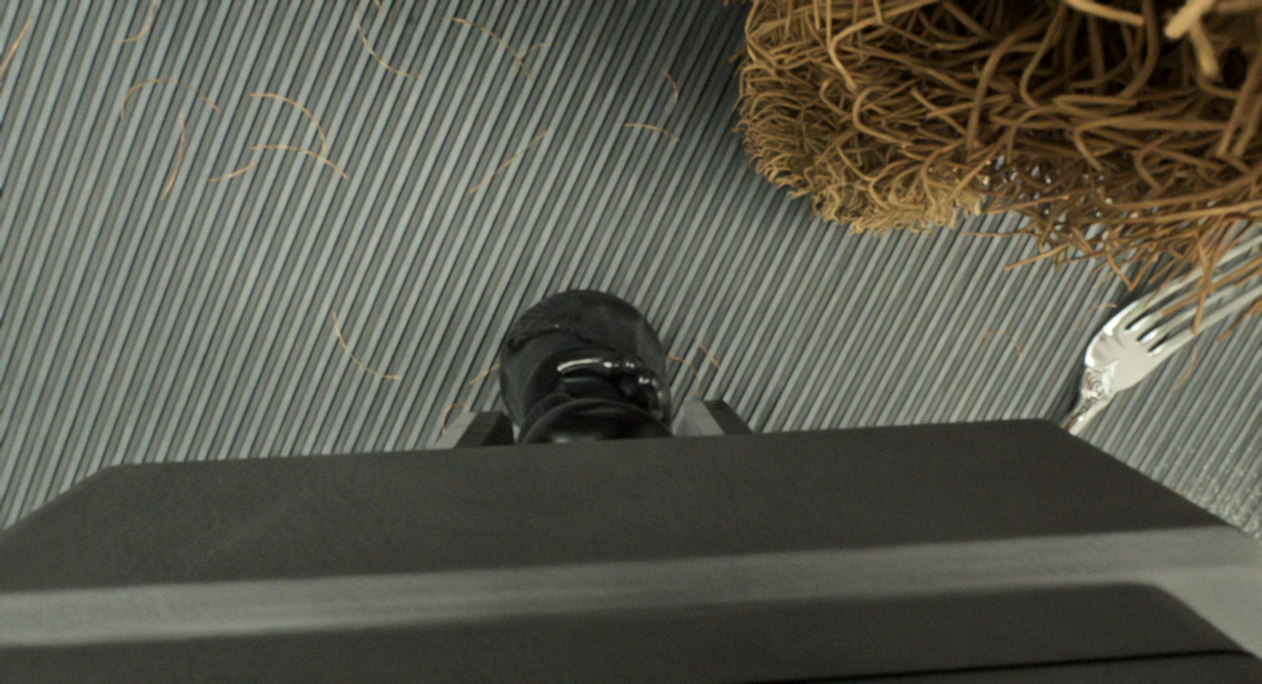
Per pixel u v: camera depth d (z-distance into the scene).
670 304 0.241
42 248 0.221
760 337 0.246
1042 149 0.082
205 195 0.223
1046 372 0.257
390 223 0.229
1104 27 0.075
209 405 0.235
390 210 0.228
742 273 0.241
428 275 0.233
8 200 0.218
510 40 0.222
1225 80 0.081
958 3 0.095
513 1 0.220
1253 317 0.260
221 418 0.236
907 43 0.113
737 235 0.239
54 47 0.212
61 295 0.224
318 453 0.240
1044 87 0.076
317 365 0.235
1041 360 0.256
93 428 0.233
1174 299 0.247
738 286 0.242
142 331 0.229
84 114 0.216
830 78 0.110
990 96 0.076
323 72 0.219
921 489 0.056
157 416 0.234
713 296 0.242
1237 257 0.255
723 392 0.248
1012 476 0.057
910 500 0.054
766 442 0.066
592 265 0.237
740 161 0.235
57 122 0.215
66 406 0.231
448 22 0.220
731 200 0.237
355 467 0.064
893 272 0.246
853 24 0.083
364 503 0.057
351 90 0.221
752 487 0.057
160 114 0.217
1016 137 0.083
